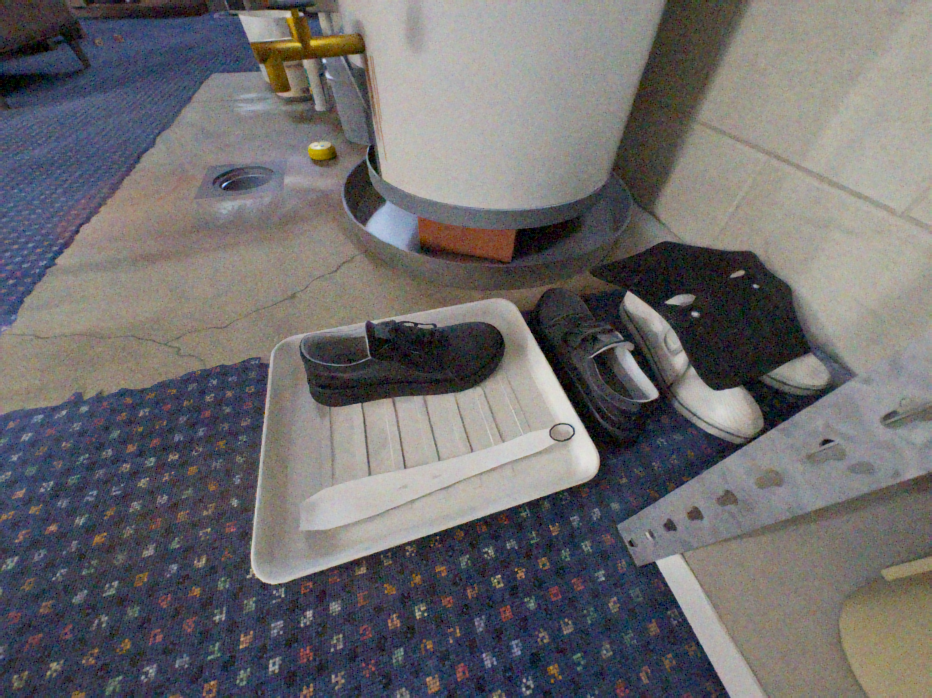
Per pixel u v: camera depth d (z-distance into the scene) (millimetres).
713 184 644
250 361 481
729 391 417
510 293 602
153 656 277
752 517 197
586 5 373
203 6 2915
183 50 1868
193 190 812
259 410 430
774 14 499
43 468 372
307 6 387
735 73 566
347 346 440
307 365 378
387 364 403
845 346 501
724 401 410
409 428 416
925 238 405
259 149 989
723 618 248
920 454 124
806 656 235
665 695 273
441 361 418
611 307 581
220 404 433
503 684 275
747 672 229
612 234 739
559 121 459
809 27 465
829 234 493
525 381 468
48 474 368
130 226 702
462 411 434
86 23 2418
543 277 592
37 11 1270
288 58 412
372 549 305
